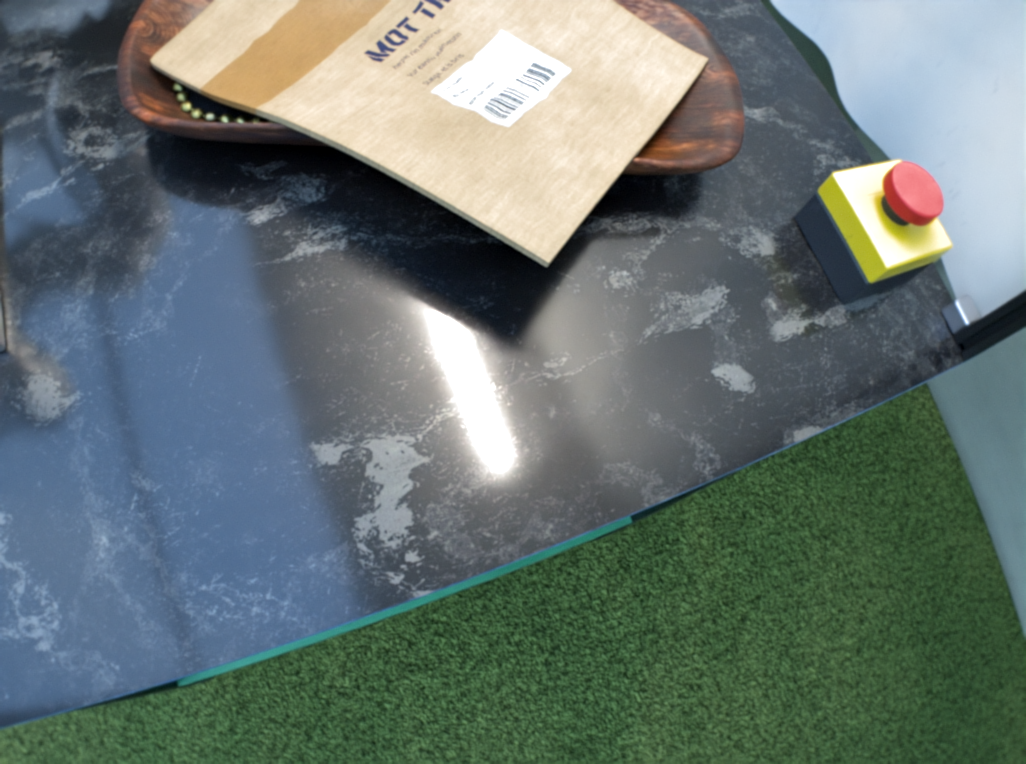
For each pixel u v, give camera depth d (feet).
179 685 2.880
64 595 1.011
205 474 1.114
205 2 1.324
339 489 1.143
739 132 1.349
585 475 1.214
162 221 1.239
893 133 1.536
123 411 1.121
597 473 1.218
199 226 1.247
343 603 1.088
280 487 1.129
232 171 1.293
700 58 1.405
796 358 1.353
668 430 1.263
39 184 1.223
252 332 1.201
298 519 1.118
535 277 1.316
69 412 1.104
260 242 1.255
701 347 1.325
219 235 1.248
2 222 1.186
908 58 1.372
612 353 1.292
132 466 1.097
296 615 1.070
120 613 1.021
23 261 1.170
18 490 1.047
